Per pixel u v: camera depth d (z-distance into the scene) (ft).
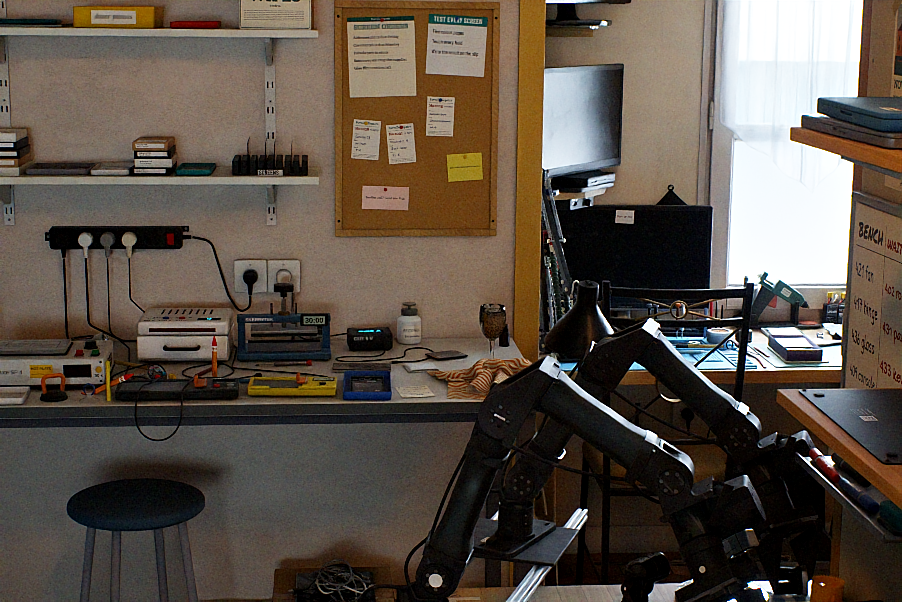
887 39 7.852
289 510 13.895
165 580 12.806
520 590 8.417
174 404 11.361
